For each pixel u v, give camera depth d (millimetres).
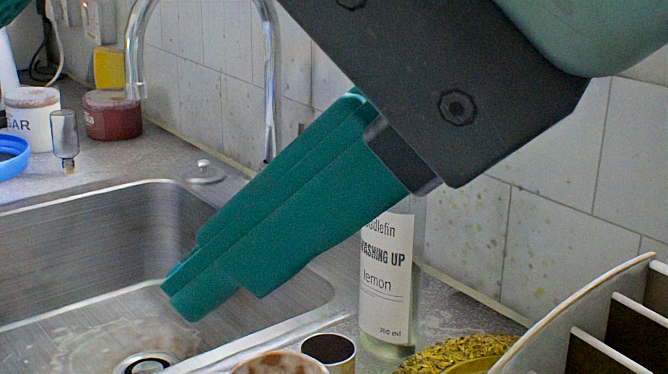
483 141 87
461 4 80
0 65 1420
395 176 107
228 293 144
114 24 1535
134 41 865
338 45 90
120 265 1205
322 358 678
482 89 84
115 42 1547
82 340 1087
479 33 81
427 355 757
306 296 958
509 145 86
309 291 951
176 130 1420
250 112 1199
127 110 1364
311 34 91
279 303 1010
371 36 87
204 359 759
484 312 853
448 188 886
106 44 1600
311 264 947
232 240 133
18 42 1782
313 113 1066
